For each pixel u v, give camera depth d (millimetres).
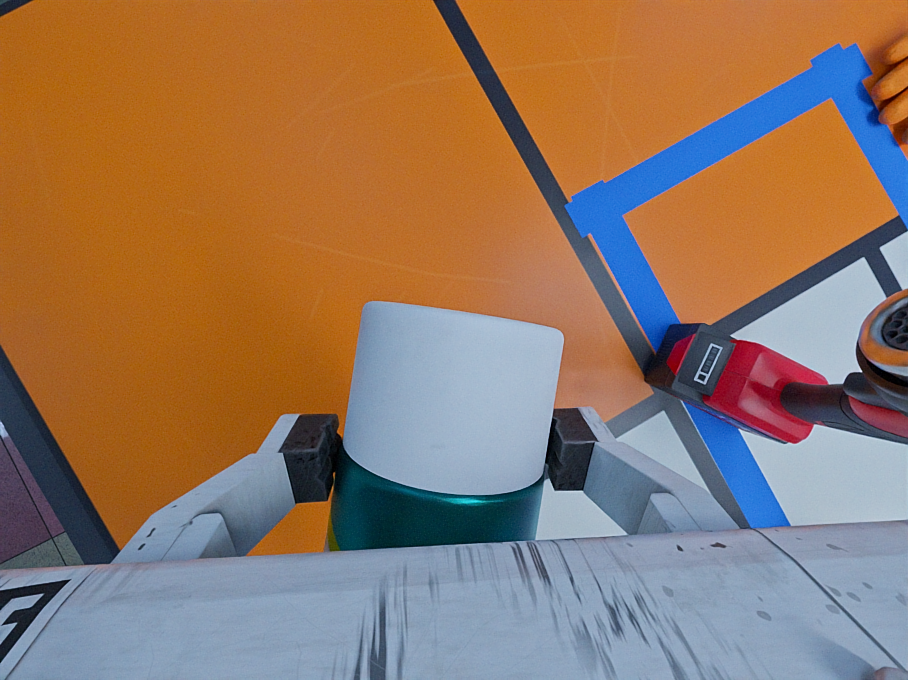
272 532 338
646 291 352
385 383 78
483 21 349
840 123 360
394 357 77
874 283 360
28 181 333
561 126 351
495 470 77
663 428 352
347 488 83
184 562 50
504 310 347
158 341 336
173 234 337
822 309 358
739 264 356
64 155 335
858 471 358
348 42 344
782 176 358
